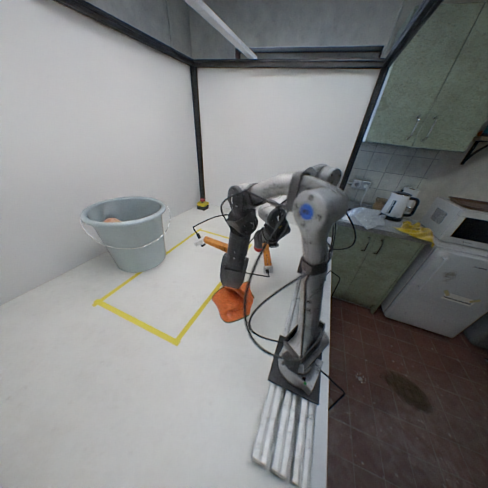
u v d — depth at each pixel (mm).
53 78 583
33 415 400
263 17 1423
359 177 1729
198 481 346
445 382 1321
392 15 1211
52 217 672
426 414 1155
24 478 332
